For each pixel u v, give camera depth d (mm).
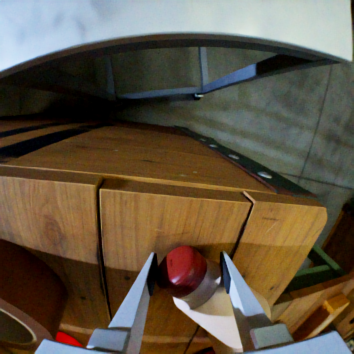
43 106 715
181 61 775
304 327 540
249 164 271
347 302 466
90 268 136
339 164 1270
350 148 1227
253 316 73
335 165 1263
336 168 1280
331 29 128
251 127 994
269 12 116
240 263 169
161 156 215
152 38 122
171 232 135
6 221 103
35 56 98
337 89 978
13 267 97
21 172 101
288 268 196
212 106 904
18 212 102
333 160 1236
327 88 964
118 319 73
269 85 902
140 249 137
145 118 865
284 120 1012
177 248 135
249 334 64
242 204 138
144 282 101
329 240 1636
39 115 618
